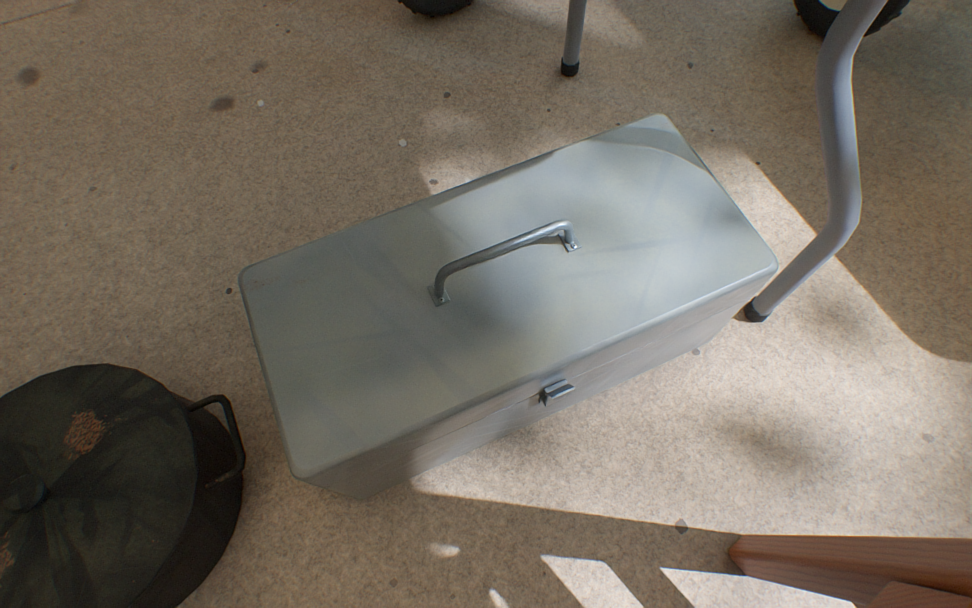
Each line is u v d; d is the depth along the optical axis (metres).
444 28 0.885
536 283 0.473
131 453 0.485
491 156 0.771
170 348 0.663
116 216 0.748
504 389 0.436
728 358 0.636
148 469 0.482
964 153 0.750
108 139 0.808
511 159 0.768
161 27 0.908
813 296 0.666
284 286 0.479
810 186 0.735
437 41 0.873
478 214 0.505
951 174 0.736
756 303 0.630
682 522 0.563
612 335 0.451
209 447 0.537
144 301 0.691
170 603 0.520
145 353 0.661
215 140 0.800
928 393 0.612
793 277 0.554
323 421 0.428
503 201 0.510
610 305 0.462
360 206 0.742
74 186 0.772
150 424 0.502
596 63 0.842
